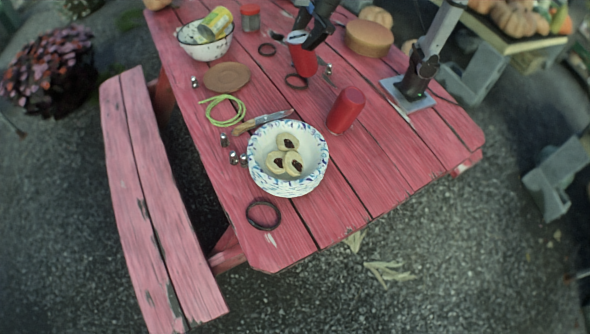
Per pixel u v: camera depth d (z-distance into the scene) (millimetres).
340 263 1209
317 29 518
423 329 1052
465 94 1578
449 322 1055
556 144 1601
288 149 544
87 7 2477
